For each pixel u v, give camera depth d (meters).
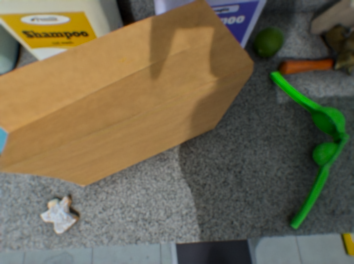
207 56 0.240
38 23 0.334
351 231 0.373
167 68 0.243
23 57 0.499
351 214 0.382
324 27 0.468
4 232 0.383
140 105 0.222
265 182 0.402
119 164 0.376
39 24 0.336
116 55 0.243
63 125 0.227
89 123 0.220
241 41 0.399
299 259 1.142
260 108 0.449
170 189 0.401
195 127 0.362
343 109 0.445
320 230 0.375
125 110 0.219
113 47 0.239
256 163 0.413
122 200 0.396
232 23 0.351
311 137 0.427
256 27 0.514
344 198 0.390
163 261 1.150
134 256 1.160
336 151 0.359
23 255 1.171
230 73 0.226
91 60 0.238
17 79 0.218
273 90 0.461
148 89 0.232
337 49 0.447
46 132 0.226
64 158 0.247
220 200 0.393
